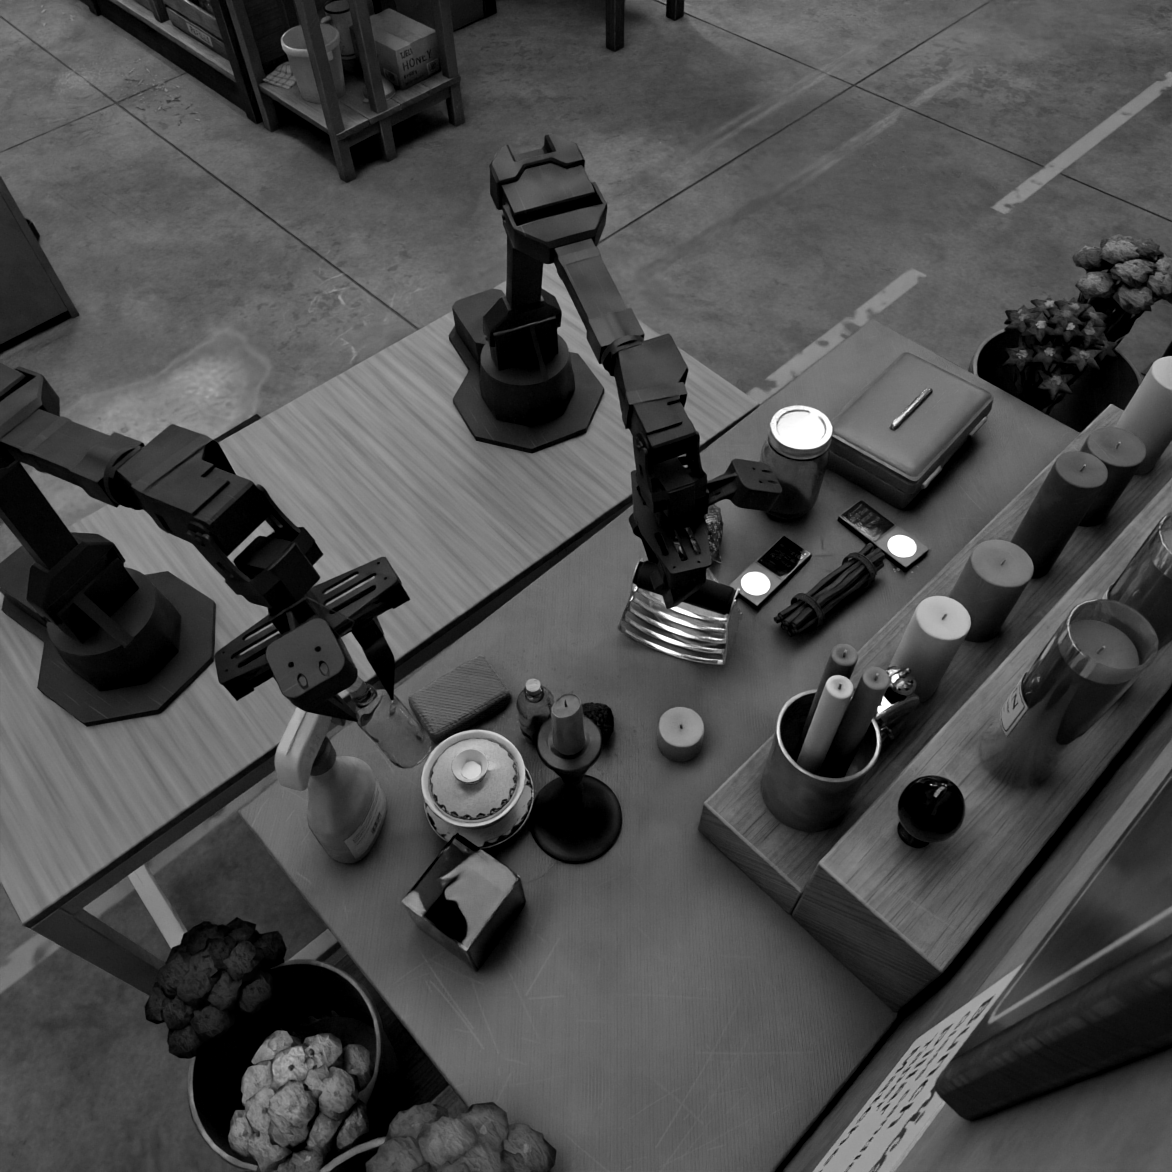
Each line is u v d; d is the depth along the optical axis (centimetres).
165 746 107.9
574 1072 84.0
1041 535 98.5
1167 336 249.0
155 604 109.4
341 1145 102.6
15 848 101.6
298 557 66.5
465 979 88.8
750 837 88.4
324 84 278.0
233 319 266.6
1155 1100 19.1
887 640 100.1
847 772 89.9
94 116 332.6
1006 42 339.3
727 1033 85.3
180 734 108.8
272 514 67.7
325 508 127.5
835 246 275.7
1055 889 59.2
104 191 305.6
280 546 66.7
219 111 331.5
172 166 312.5
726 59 339.6
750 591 111.5
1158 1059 20.7
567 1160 80.2
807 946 89.4
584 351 143.5
